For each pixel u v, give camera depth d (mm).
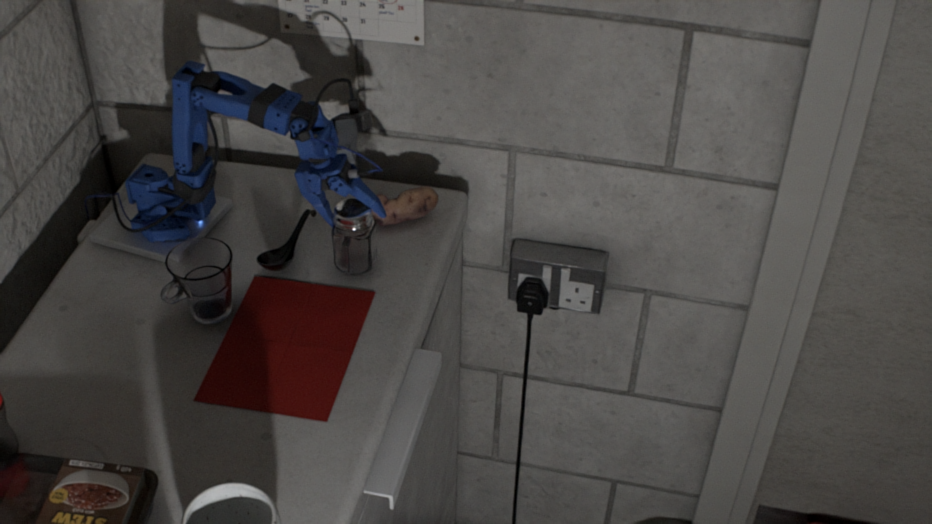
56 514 1183
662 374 1830
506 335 1867
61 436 1321
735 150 1501
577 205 1643
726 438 1868
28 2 1511
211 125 1473
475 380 1962
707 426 1883
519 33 1471
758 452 1875
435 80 1560
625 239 1662
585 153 1576
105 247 1571
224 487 1148
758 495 2007
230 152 1757
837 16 1305
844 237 1579
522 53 1491
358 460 1276
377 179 1713
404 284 1483
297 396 1347
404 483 1539
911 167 1466
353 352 1398
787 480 1960
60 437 1320
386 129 1643
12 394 1375
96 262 1548
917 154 1449
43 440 1318
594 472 2043
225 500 1164
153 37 1635
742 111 1456
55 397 1367
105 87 1726
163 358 1406
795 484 1961
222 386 1365
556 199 1647
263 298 1475
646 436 1941
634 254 1676
